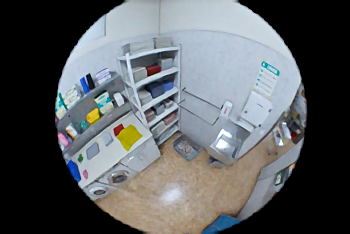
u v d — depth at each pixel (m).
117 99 0.953
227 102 0.980
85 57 0.461
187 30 0.786
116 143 1.007
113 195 0.928
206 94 1.188
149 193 1.182
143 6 0.503
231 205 0.888
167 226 0.620
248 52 0.542
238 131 1.086
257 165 1.440
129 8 0.409
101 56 0.647
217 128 1.365
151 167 1.605
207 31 0.665
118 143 1.012
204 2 0.381
